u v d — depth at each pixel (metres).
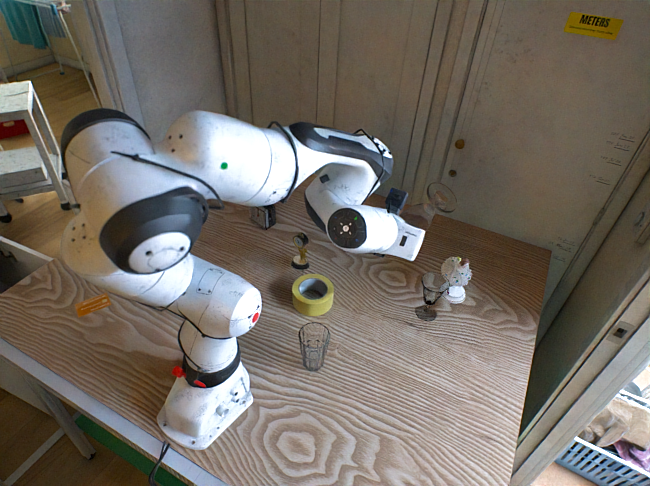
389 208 0.810
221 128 0.503
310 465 0.895
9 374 1.722
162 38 1.516
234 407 0.973
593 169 1.363
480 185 1.582
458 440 0.946
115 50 1.357
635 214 1.242
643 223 1.062
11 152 2.877
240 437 0.932
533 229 1.578
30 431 1.817
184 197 0.472
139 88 1.504
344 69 1.593
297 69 1.690
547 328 1.779
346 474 0.884
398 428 0.961
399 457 0.914
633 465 1.564
